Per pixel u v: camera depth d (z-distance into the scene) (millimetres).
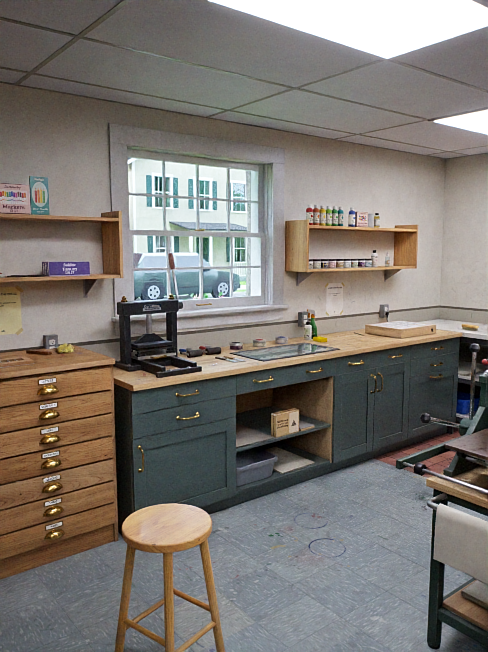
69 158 3242
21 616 2437
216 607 2068
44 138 3145
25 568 2780
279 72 2816
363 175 4781
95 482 2934
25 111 3070
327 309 4673
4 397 2609
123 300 3229
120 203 3441
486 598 2205
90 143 3308
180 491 3157
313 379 3710
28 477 2736
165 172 3733
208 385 3193
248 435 3624
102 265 3429
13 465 2666
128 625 2007
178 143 3645
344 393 3925
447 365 4668
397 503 3524
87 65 2708
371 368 4078
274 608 2490
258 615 2442
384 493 3670
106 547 3004
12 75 2862
